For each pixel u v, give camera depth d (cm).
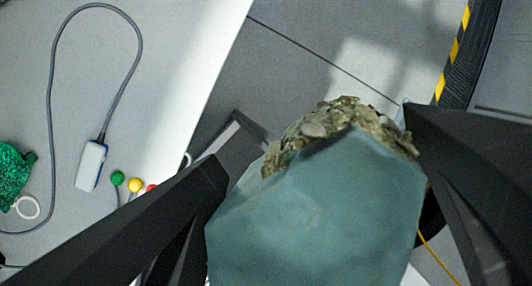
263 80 122.7
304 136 5.7
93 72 30.8
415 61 140.8
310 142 5.2
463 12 142.7
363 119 5.2
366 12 127.5
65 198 33.0
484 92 149.8
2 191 25.8
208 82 34.7
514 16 138.5
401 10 132.0
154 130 34.3
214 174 7.7
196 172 7.0
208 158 7.6
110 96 32.0
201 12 32.5
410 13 133.7
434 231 148.1
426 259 147.5
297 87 127.5
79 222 34.2
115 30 30.4
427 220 164.0
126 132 33.5
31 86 28.9
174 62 33.1
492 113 140.8
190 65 33.7
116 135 33.2
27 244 32.6
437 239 146.5
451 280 127.9
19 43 27.2
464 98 163.0
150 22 31.3
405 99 143.6
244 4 33.6
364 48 131.5
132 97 32.7
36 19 27.2
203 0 32.2
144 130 34.0
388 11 130.3
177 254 6.2
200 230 6.7
